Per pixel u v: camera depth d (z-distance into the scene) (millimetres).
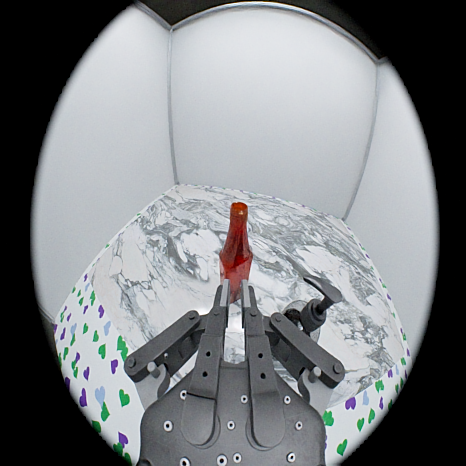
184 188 751
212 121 560
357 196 482
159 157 591
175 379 125
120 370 92
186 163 734
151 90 343
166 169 686
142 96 310
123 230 397
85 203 190
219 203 594
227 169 704
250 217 514
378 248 296
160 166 621
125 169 370
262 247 384
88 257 218
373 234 340
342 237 463
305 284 283
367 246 382
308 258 354
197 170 748
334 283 275
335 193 571
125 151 341
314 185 602
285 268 324
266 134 542
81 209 174
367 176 373
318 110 378
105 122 185
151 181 573
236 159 659
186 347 62
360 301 210
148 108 381
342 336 162
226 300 86
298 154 545
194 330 62
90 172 188
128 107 265
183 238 390
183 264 313
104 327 129
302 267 327
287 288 277
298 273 311
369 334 131
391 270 192
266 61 319
